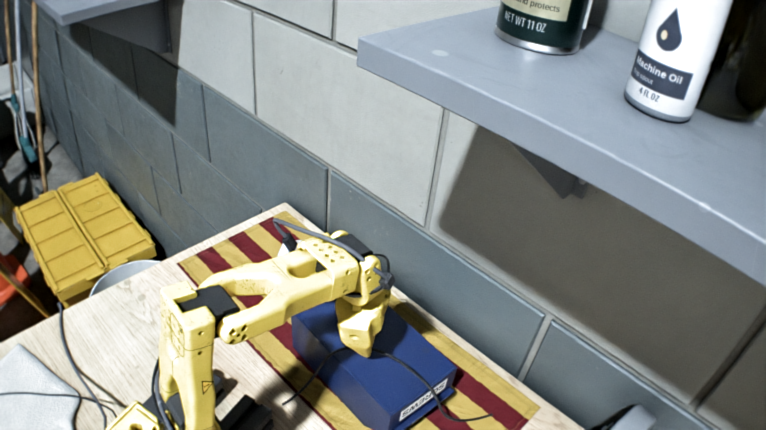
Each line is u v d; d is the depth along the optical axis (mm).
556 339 624
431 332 743
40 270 1939
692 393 504
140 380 634
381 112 691
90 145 2059
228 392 638
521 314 653
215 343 695
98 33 1447
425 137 652
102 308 719
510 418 639
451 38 360
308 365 682
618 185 254
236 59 904
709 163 256
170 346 392
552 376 654
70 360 635
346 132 762
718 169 252
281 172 944
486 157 594
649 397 549
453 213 670
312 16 709
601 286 547
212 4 891
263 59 842
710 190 234
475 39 363
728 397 469
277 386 653
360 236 844
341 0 656
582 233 539
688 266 460
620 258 516
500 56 341
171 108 1213
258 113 922
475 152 603
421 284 779
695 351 485
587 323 580
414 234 744
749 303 423
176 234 1590
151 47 1060
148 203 1696
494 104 290
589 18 438
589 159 261
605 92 313
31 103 2720
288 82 817
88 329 686
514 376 709
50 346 653
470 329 738
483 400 659
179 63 1086
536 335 653
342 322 508
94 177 1943
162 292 373
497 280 668
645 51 279
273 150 933
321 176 854
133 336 687
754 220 217
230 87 960
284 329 726
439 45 346
